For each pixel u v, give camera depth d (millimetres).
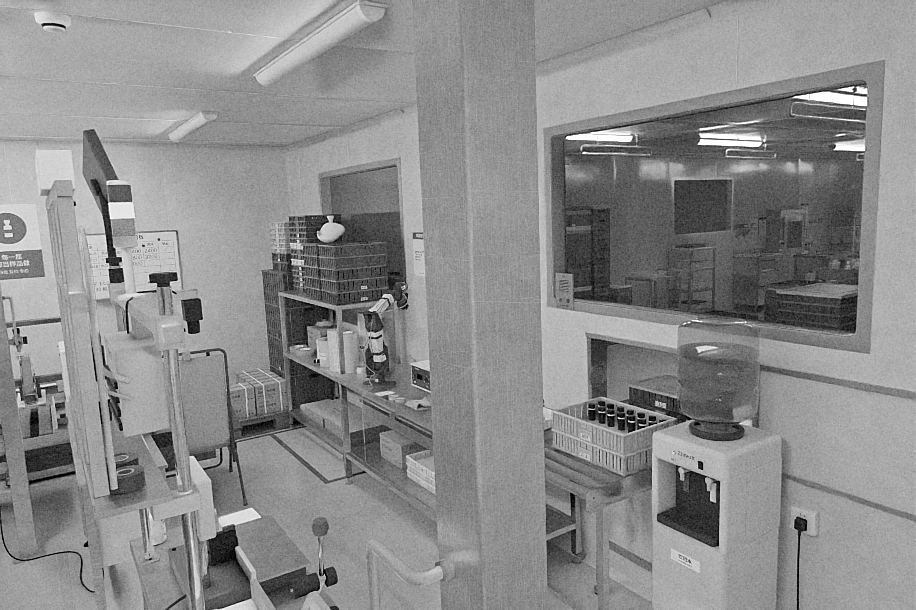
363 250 4461
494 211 555
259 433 5422
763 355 2361
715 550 2142
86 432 1091
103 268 5554
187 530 1185
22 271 5242
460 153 540
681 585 2277
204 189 5957
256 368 6387
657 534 2344
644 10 2369
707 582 2181
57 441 3658
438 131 565
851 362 2104
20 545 3509
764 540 2237
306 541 3595
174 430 1158
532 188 576
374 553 677
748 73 2288
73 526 3889
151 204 5724
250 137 5508
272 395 5518
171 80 3209
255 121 4632
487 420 573
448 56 539
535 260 586
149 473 1248
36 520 3989
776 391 2334
